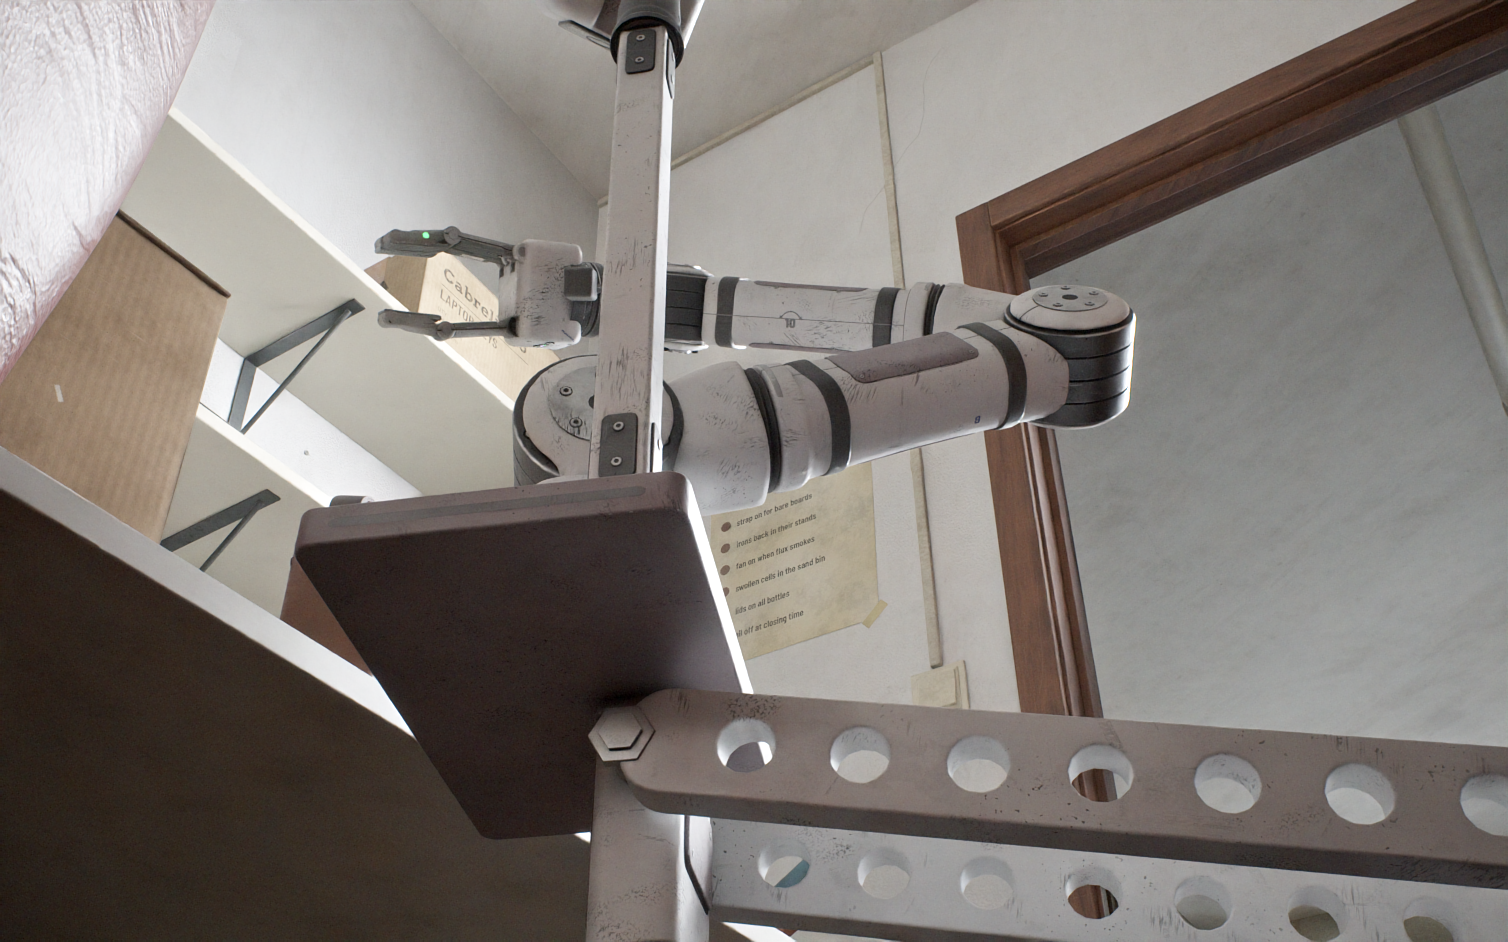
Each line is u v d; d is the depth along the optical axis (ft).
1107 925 2.883
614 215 3.001
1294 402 12.131
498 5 9.236
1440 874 2.398
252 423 6.585
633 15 3.345
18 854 3.831
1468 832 2.380
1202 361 11.750
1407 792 2.434
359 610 2.711
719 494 3.486
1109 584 14.139
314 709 3.265
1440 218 10.391
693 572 2.621
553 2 3.630
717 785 2.642
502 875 3.940
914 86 9.143
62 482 2.878
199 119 7.167
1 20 0.640
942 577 7.071
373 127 8.400
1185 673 15.394
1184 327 11.454
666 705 2.756
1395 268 10.981
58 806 3.622
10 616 2.977
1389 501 13.155
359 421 7.221
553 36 9.412
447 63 9.333
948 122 8.783
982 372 3.700
